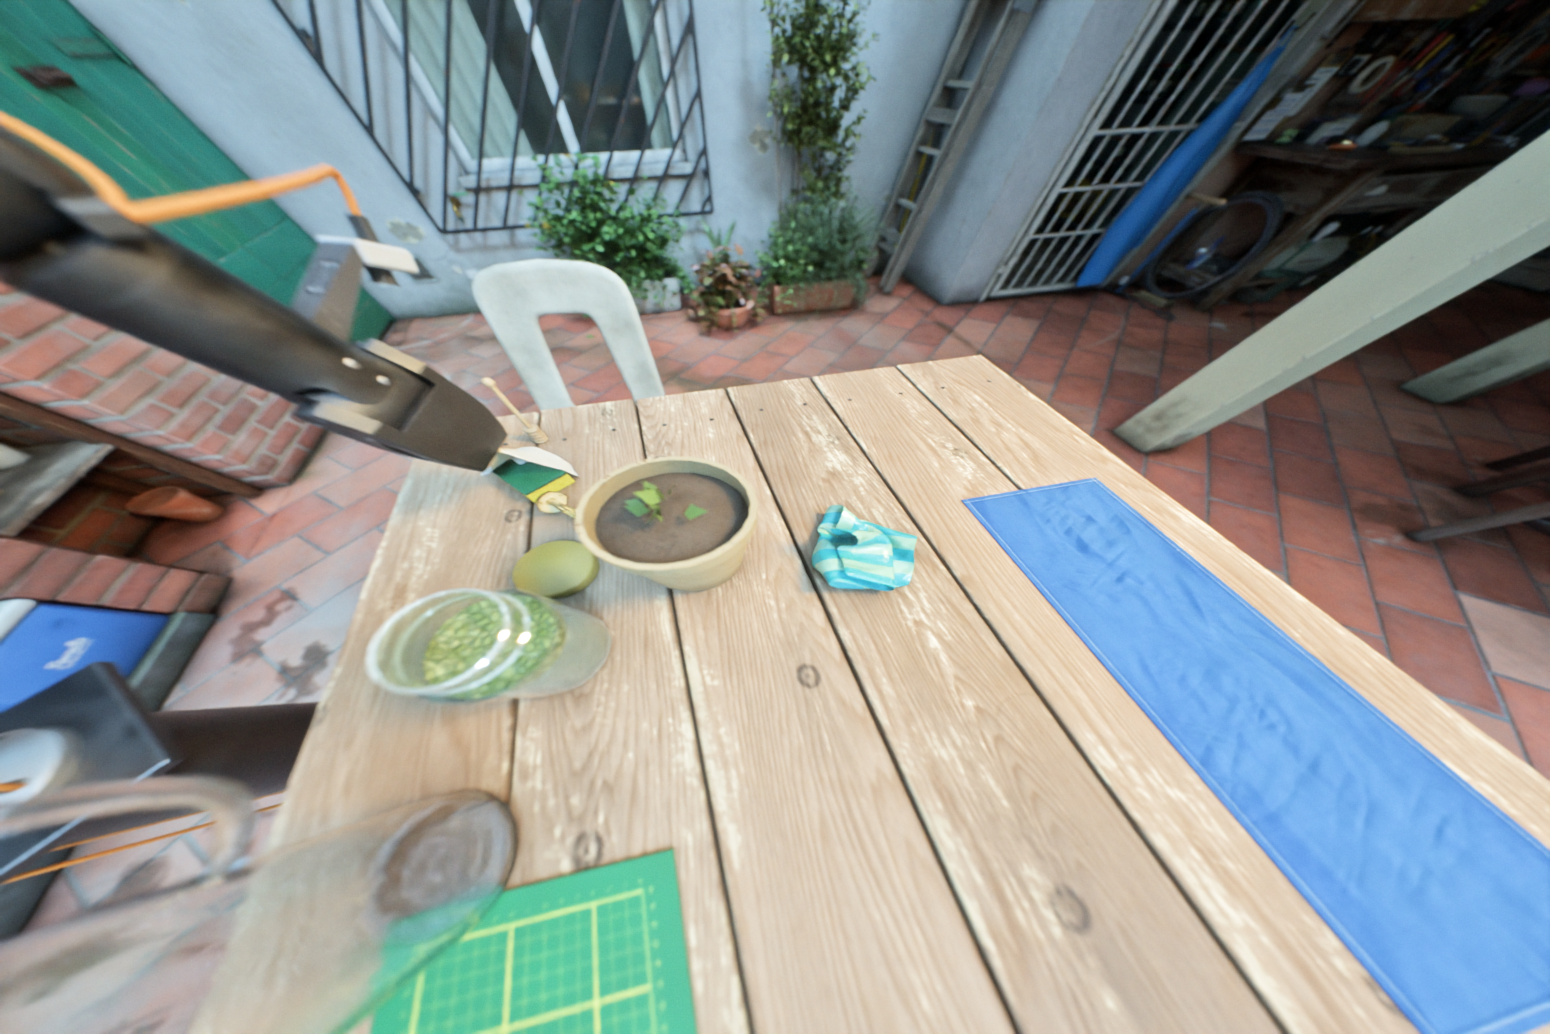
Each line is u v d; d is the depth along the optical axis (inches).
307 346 8.00
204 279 6.57
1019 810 9.50
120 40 52.30
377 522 53.30
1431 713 10.67
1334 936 8.10
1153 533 14.62
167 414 46.52
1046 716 10.80
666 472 11.59
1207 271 87.65
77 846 31.90
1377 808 9.37
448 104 61.47
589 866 8.99
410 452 10.92
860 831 9.29
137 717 11.10
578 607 13.14
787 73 67.50
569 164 75.63
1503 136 69.05
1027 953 8.02
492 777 10.12
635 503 10.12
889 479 16.71
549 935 8.23
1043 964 7.92
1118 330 83.86
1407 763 9.93
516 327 30.99
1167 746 10.30
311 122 62.19
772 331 86.36
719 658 11.96
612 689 11.45
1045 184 71.57
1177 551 14.09
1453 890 8.47
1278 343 42.85
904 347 80.86
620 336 32.11
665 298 90.18
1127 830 9.23
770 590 13.41
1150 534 14.59
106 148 48.34
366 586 13.81
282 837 9.42
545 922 8.35
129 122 51.57
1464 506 51.76
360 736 10.78
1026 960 7.96
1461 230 31.71
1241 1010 7.51
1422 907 8.31
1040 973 7.85
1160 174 71.62
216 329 6.89
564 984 7.80
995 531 14.80
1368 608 42.93
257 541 51.68
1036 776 9.93
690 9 57.28
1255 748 10.20
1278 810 9.38
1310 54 60.99
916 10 63.64
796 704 11.09
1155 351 78.31
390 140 65.71
